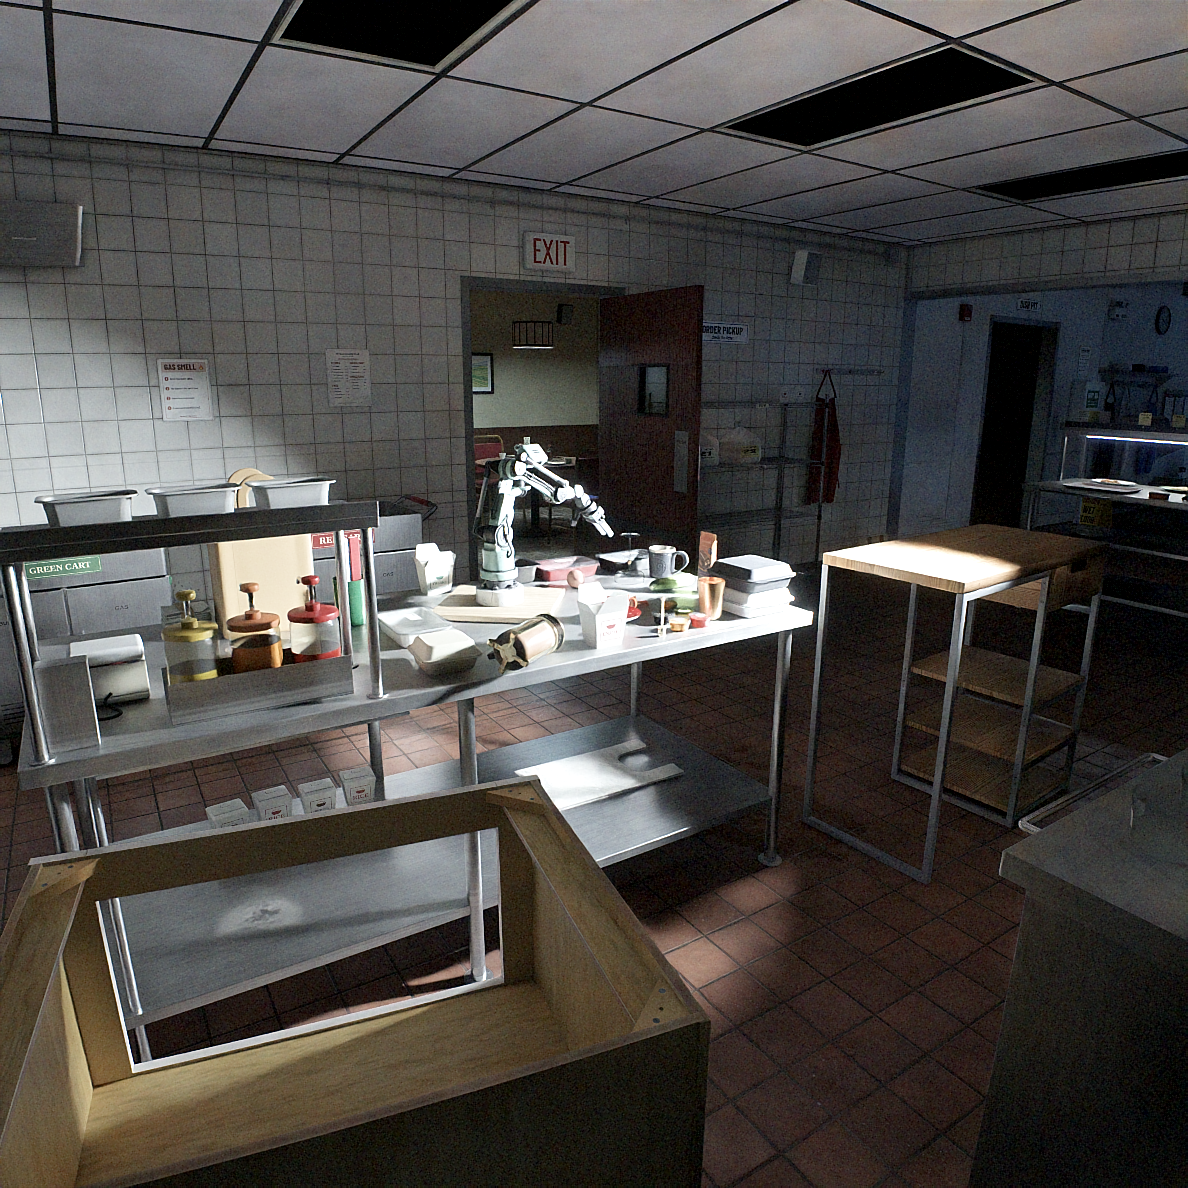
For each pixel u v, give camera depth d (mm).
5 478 3535
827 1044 1914
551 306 9734
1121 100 2916
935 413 6918
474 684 1879
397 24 2425
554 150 3799
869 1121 1699
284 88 2926
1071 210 4836
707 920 2380
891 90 2960
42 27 2308
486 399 9546
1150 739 3573
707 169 4129
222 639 2167
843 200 4780
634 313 4794
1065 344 7797
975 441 7311
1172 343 9009
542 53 2642
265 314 3977
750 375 5724
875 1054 1881
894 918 2380
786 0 2235
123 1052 1216
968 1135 1657
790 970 2169
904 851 2729
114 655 1691
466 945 2267
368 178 4094
